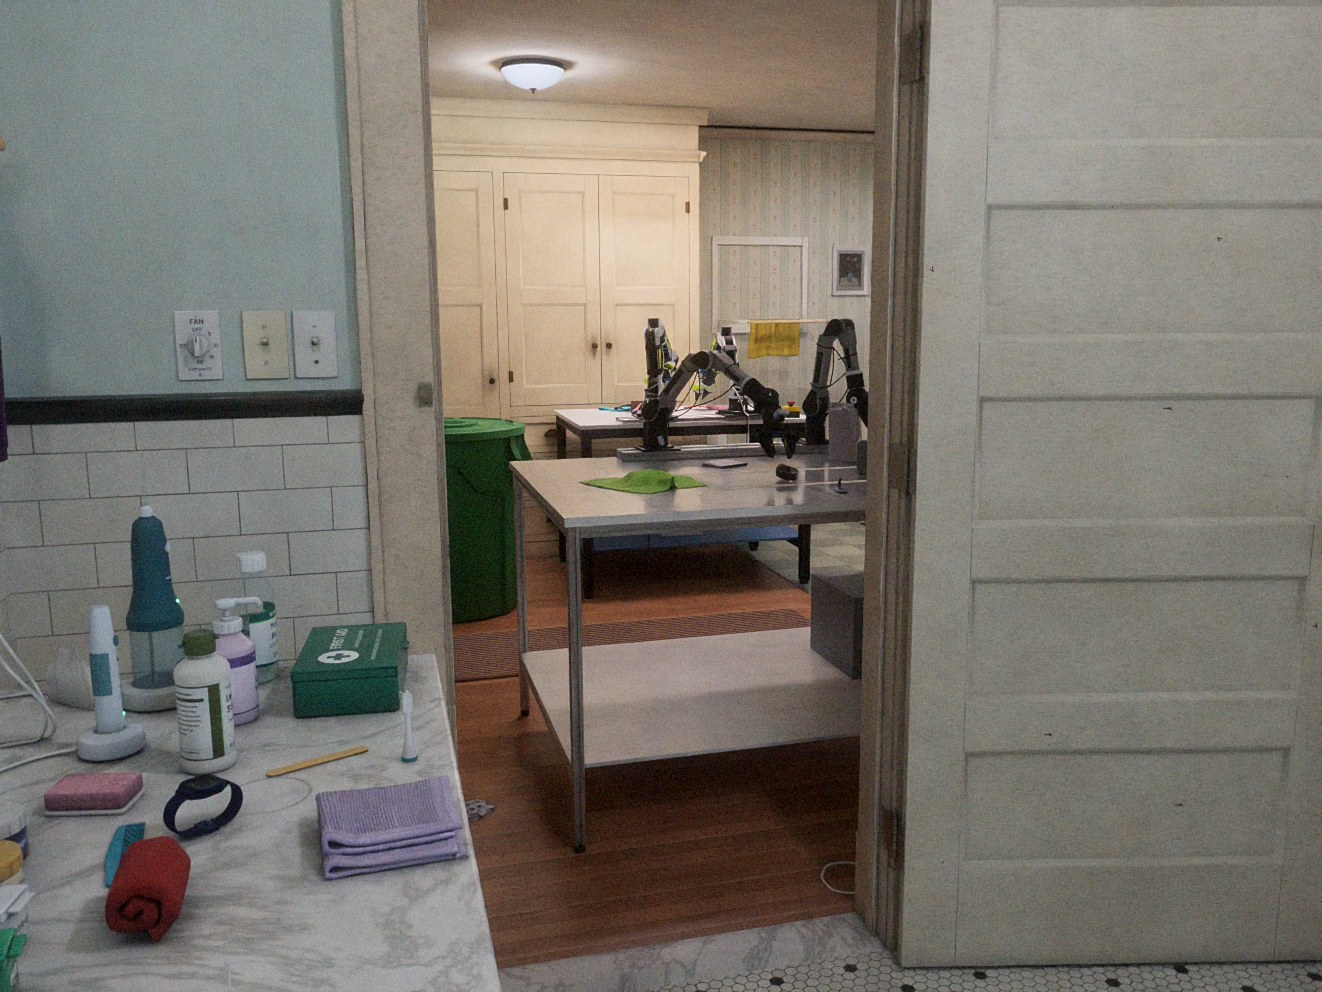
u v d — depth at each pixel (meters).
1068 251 2.030
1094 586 2.138
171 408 1.785
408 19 1.792
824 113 6.072
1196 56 1.977
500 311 5.801
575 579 2.652
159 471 1.807
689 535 5.527
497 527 4.839
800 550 5.471
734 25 4.190
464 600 4.801
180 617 1.409
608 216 5.872
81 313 1.750
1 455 1.529
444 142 5.596
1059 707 2.167
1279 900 2.246
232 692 1.327
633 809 3.006
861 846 2.437
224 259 1.793
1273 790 2.216
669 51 4.601
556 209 5.803
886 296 2.161
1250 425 2.091
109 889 0.873
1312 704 2.176
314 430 1.861
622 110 5.769
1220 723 2.179
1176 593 2.143
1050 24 1.963
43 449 1.756
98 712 1.241
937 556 2.110
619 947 2.353
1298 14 1.968
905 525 2.180
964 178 1.994
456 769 1.207
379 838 1.002
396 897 0.941
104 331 1.763
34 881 0.972
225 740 1.203
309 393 1.839
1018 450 2.090
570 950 2.344
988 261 2.029
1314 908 2.250
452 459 4.654
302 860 1.006
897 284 2.139
